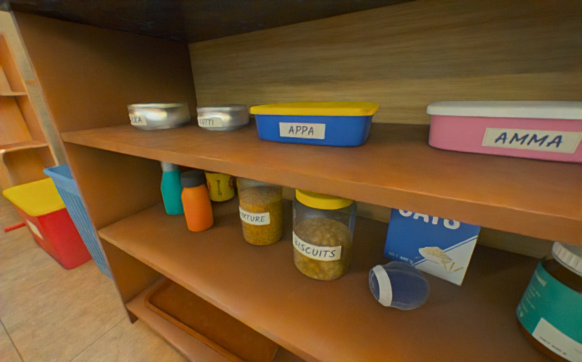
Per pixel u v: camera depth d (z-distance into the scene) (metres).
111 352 0.634
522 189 0.165
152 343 0.654
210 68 0.713
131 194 0.646
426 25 0.422
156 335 0.676
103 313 0.749
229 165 0.257
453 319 0.336
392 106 0.493
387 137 0.355
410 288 0.335
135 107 0.479
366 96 0.513
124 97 0.592
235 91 0.693
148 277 0.733
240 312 0.356
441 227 0.383
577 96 0.359
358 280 0.409
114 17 0.462
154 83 0.653
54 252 0.919
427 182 0.182
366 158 0.250
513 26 0.369
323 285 0.401
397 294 0.339
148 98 0.645
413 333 0.318
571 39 0.344
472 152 0.255
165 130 0.488
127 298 0.683
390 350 0.298
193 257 0.479
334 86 0.541
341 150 0.286
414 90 0.464
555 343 0.271
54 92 0.476
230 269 0.443
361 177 0.196
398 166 0.221
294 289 0.394
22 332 0.696
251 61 0.632
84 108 0.523
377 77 0.490
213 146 0.327
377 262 0.451
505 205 0.144
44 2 0.381
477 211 0.151
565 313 0.259
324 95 0.560
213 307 0.658
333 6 0.435
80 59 0.504
